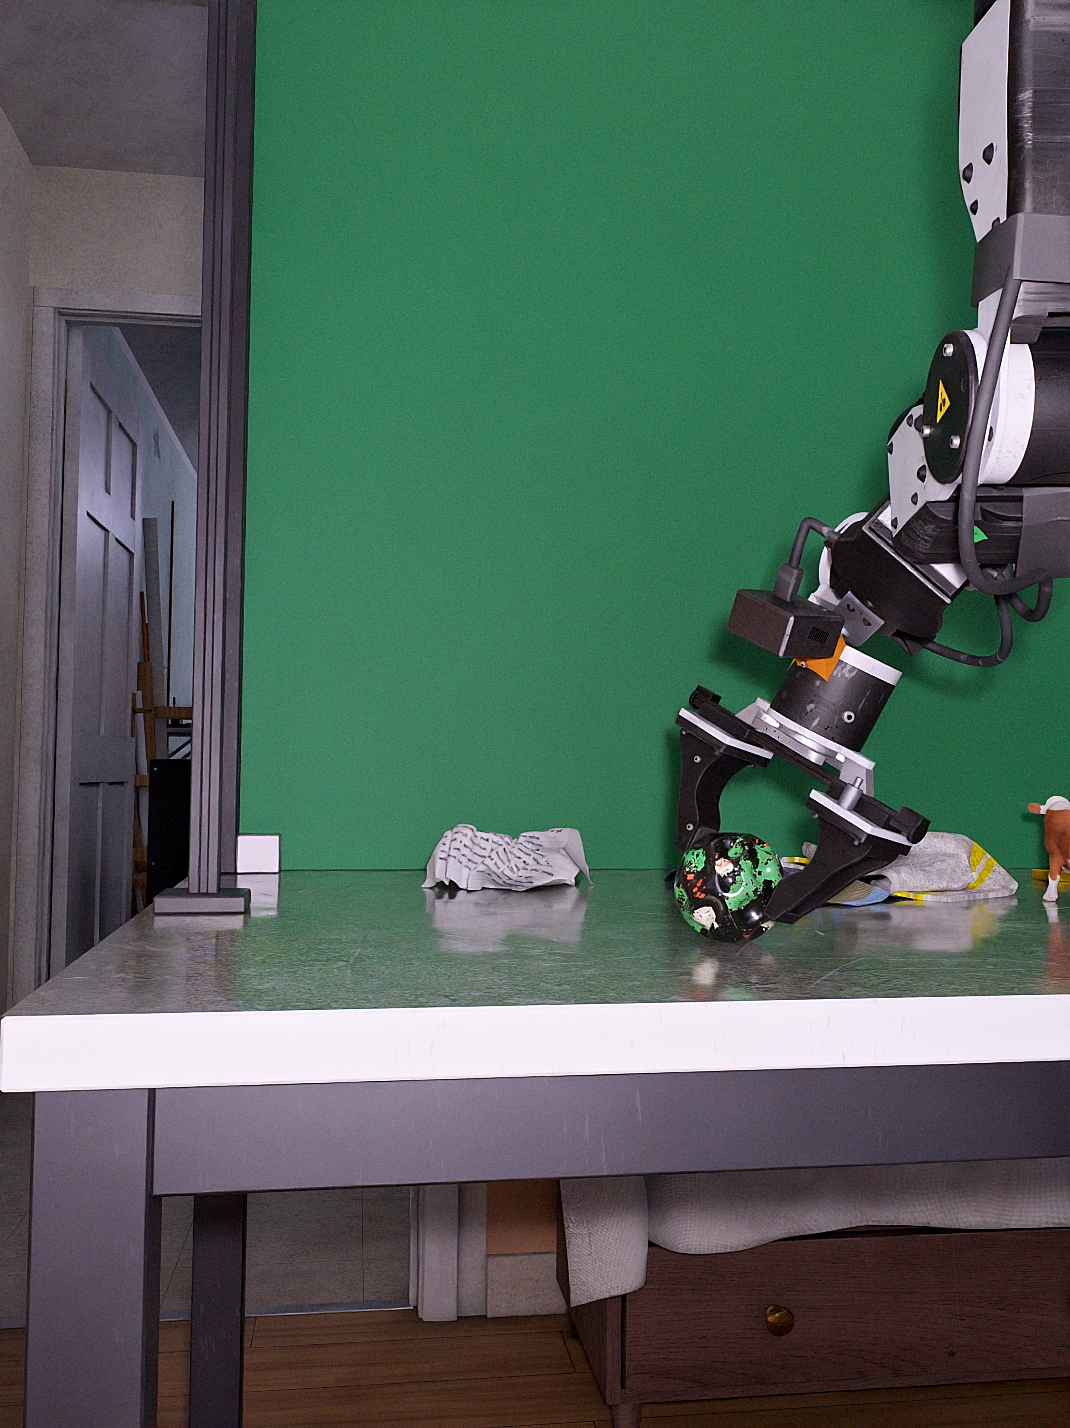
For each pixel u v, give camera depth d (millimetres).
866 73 1365
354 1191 2467
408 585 1257
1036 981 590
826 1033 536
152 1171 498
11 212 3217
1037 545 538
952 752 1345
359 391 1258
